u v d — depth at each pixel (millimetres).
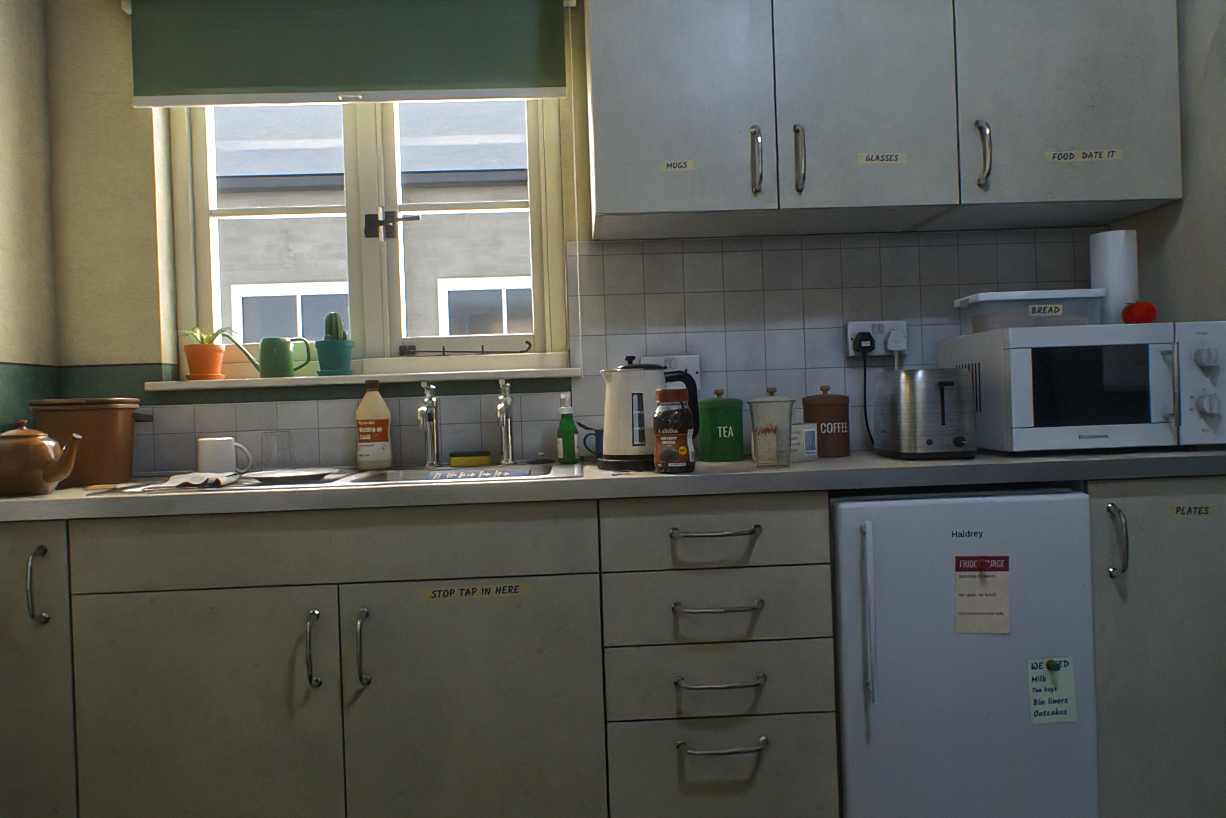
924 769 1660
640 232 2087
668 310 2170
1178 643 1708
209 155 2249
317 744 1648
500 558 1660
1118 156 1910
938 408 1793
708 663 1675
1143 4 1912
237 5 2089
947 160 1897
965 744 1663
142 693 1636
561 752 1665
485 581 1659
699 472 1696
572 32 2168
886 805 1658
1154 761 1707
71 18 2124
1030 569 1666
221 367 2169
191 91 2082
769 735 1679
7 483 1657
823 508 1682
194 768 1640
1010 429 1782
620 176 1871
